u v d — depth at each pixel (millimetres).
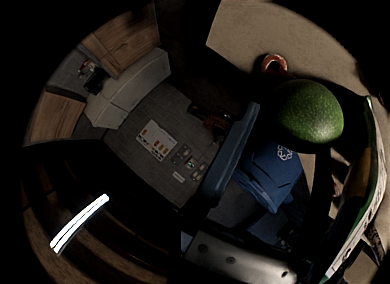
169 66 1177
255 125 1447
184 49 690
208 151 2758
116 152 2239
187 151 2627
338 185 166
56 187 481
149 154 2479
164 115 2268
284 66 82
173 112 2290
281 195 755
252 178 757
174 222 2859
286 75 97
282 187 733
